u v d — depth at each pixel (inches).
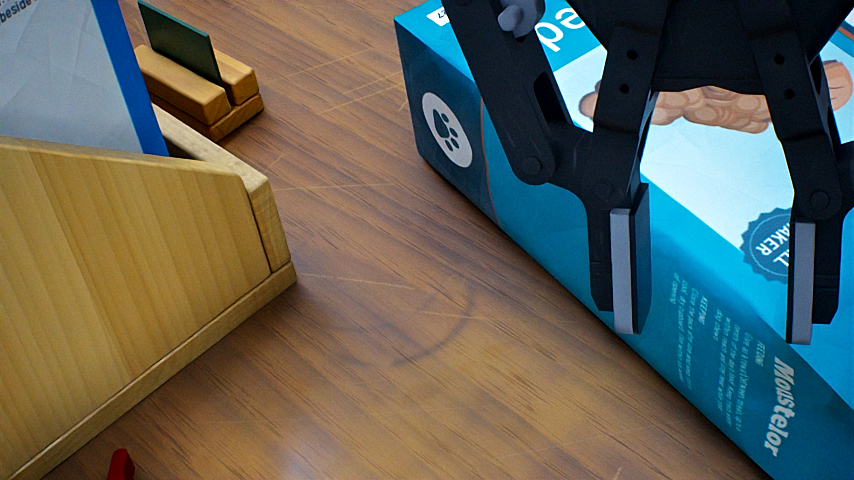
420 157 25.27
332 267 23.43
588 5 12.24
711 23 11.92
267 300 22.89
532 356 21.35
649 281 14.12
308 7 29.57
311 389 21.46
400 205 24.37
